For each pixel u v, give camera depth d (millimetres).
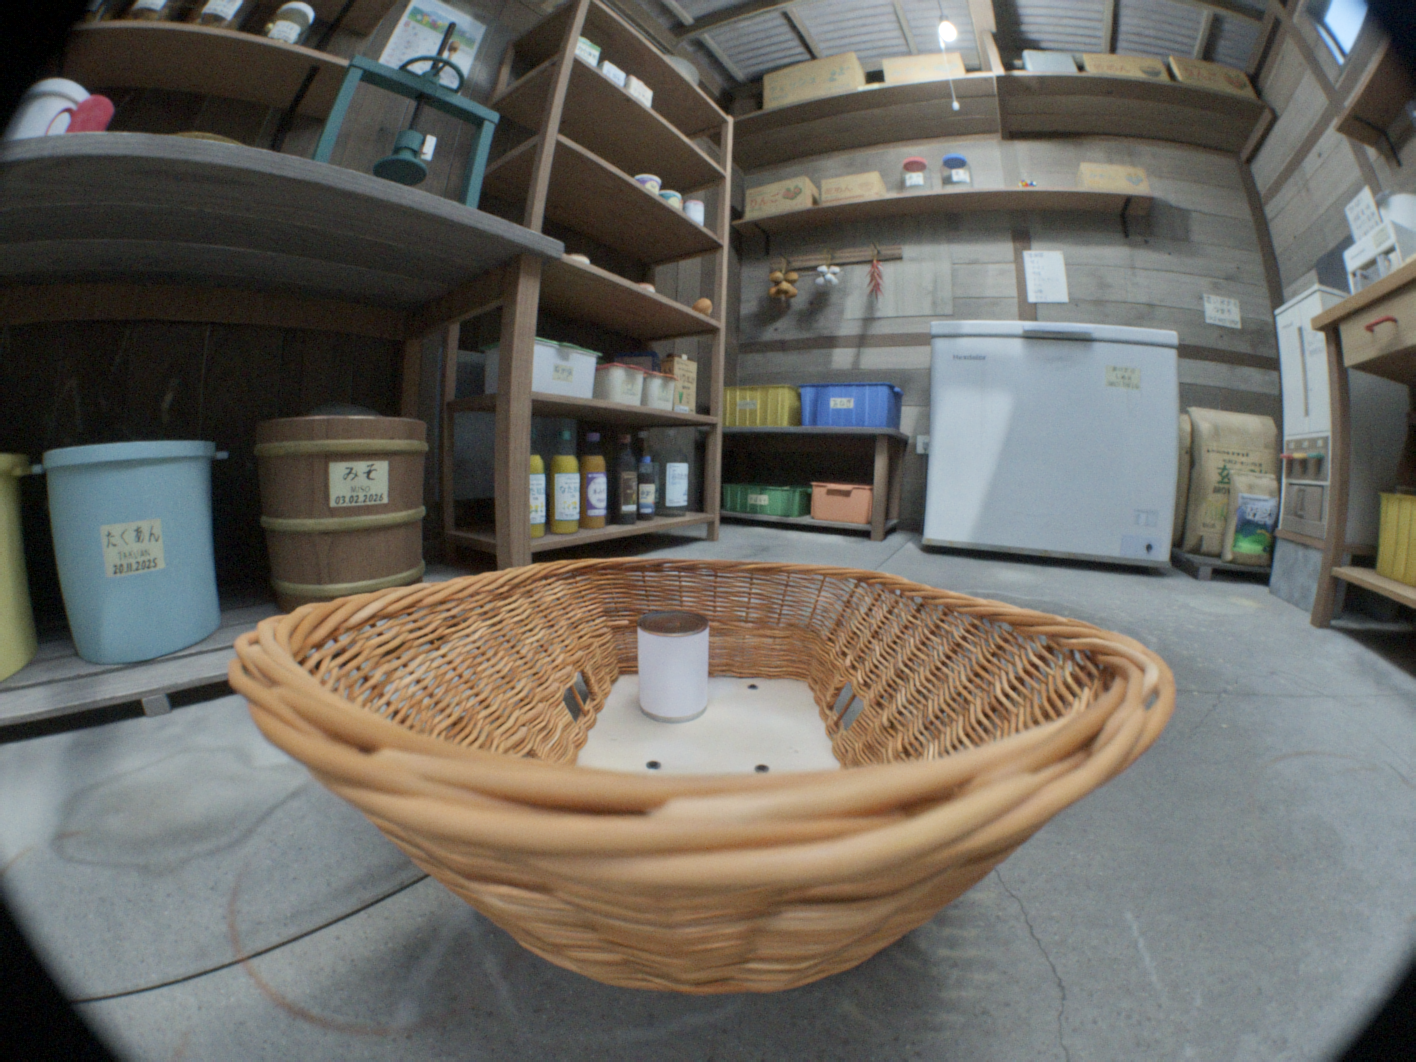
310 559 603
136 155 150
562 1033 155
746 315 2547
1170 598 986
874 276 2095
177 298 496
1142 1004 116
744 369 2584
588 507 1330
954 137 1845
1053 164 1629
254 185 340
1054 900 234
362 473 642
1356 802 144
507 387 787
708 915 81
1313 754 254
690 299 2163
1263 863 168
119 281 353
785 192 2151
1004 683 257
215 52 266
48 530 298
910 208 1958
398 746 66
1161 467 1188
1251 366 1289
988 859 94
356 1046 98
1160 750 384
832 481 2398
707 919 81
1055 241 1711
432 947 193
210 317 578
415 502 773
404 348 1012
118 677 267
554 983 190
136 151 147
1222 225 1230
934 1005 173
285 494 575
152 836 147
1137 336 1176
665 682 503
